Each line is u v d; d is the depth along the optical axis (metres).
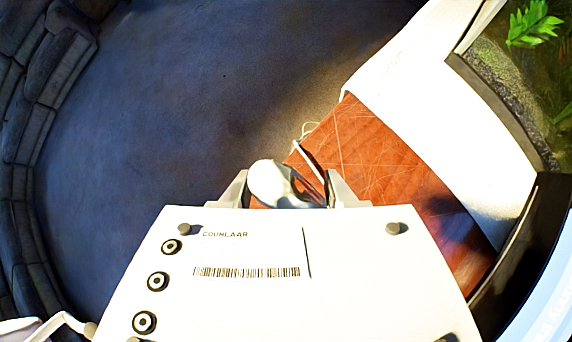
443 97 0.230
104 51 1.256
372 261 0.062
